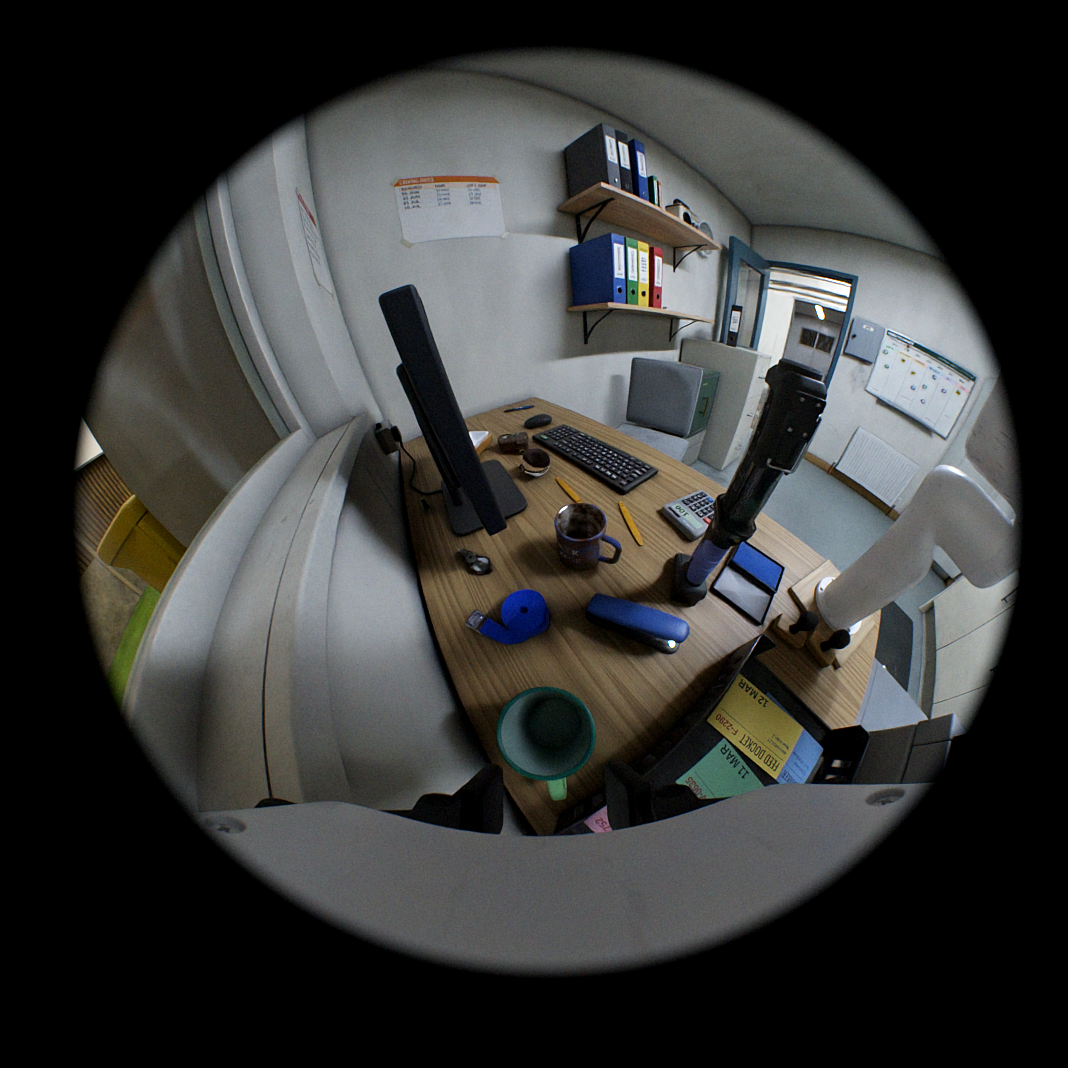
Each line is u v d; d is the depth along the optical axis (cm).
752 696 19.5
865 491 121.5
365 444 46.3
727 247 97.3
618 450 62.9
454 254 55.5
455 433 21.4
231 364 31.1
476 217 47.5
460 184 34.6
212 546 9.2
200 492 38.9
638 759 17.7
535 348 99.5
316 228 21.1
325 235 26.6
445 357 81.8
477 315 77.0
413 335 14.0
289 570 11.2
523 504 51.1
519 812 15.9
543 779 12.1
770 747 13.7
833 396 123.3
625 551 41.2
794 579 30.4
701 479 53.9
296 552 12.5
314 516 15.6
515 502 51.8
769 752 13.3
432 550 45.7
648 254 63.6
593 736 14.5
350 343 54.5
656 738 19.5
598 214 54.0
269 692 5.2
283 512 17.1
